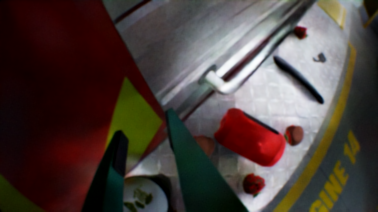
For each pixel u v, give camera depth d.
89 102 0.085
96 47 0.063
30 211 0.079
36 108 0.052
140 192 0.186
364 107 0.943
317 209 0.735
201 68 0.234
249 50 0.323
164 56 0.149
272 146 0.264
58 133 0.076
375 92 0.995
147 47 0.121
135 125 0.167
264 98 0.374
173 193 0.315
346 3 0.585
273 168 0.327
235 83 0.244
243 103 0.370
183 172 0.057
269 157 0.265
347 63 1.076
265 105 0.369
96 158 0.145
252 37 0.305
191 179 0.054
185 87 0.231
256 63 0.255
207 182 0.051
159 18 0.105
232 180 0.323
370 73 1.067
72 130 0.087
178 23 0.126
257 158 0.276
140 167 0.331
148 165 0.332
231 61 0.311
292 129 0.307
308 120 0.357
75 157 0.110
